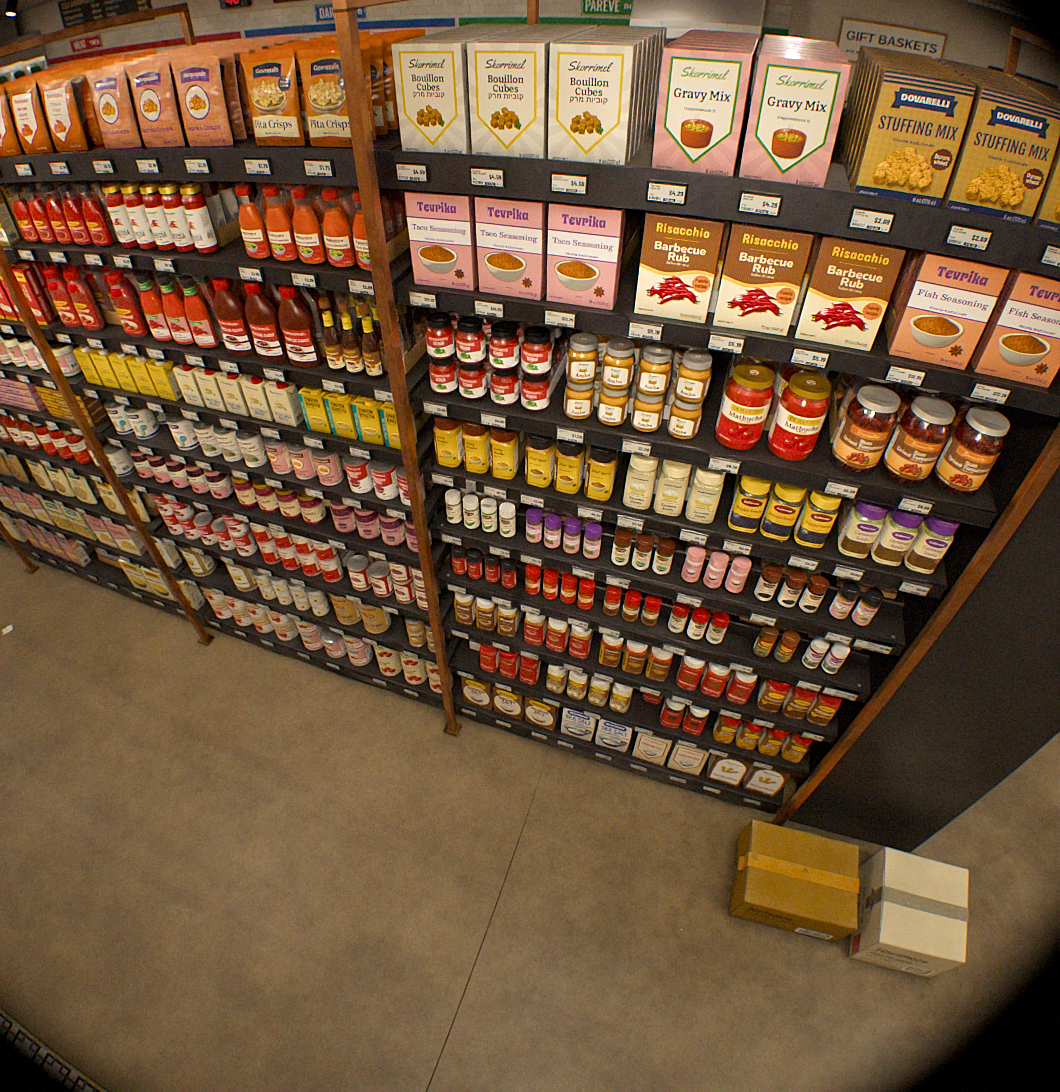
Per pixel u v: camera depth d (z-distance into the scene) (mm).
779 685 1777
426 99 1066
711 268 1088
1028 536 1172
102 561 3167
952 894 1797
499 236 1191
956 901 1779
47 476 2651
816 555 1403
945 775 1761
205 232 1444
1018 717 1499
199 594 2903
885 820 2036
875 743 1777
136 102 1274
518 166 1068
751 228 1019
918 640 1379
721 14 4324
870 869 1984
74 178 1425
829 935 1898
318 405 1687
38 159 1422
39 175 1456
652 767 2310
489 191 1116
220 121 1239
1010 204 843
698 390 1259
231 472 2021
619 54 919
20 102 1370
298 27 6272
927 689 1555
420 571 2039
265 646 2857
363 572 2197
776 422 1267
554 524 1674
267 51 1173
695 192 994
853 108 1041
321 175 1200
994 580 1269
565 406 1411
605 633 1852
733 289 1097
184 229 1462
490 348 1379
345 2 923
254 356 1666
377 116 1223
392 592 2242
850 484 1238
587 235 1130
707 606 1636
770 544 1432
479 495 1817
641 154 1106
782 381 1307
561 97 990
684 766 2263
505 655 2192
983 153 815
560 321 1234
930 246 910
